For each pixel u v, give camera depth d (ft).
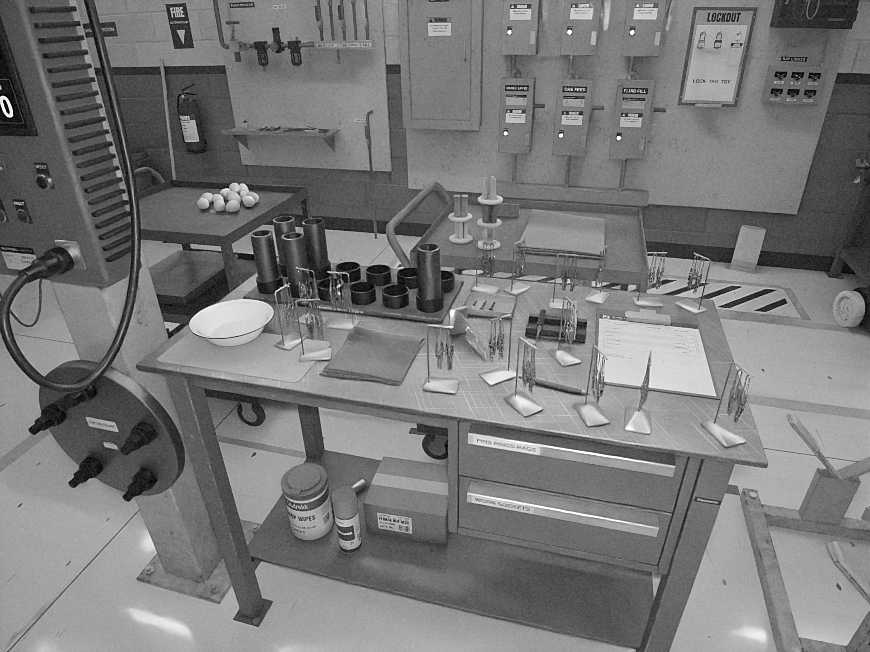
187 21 13.177
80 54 3.019
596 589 4.795
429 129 12.876
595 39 10.721
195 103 13.948
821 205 11.513
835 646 4.770
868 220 11.402
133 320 4.280
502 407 3.327
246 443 7.519
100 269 3.415
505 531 3.812
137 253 3.526
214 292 7.731
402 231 14.380
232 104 13.847
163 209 7.443
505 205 6.795
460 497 3.767
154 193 8.139
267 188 8.056
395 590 4.825
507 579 4.902
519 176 12.853
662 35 10.777
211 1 12.807
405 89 12.156
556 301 4.494
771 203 11.701
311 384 3.564
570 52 11.009
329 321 4.289
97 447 4.575
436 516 5.061
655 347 3.863
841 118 10.678
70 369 4.175
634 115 11.250
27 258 3.537
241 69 13.349
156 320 4.522
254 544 5.266
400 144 13.293
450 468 3.661
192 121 13.899
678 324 4.140
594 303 4.481
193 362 3.802
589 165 12.327
